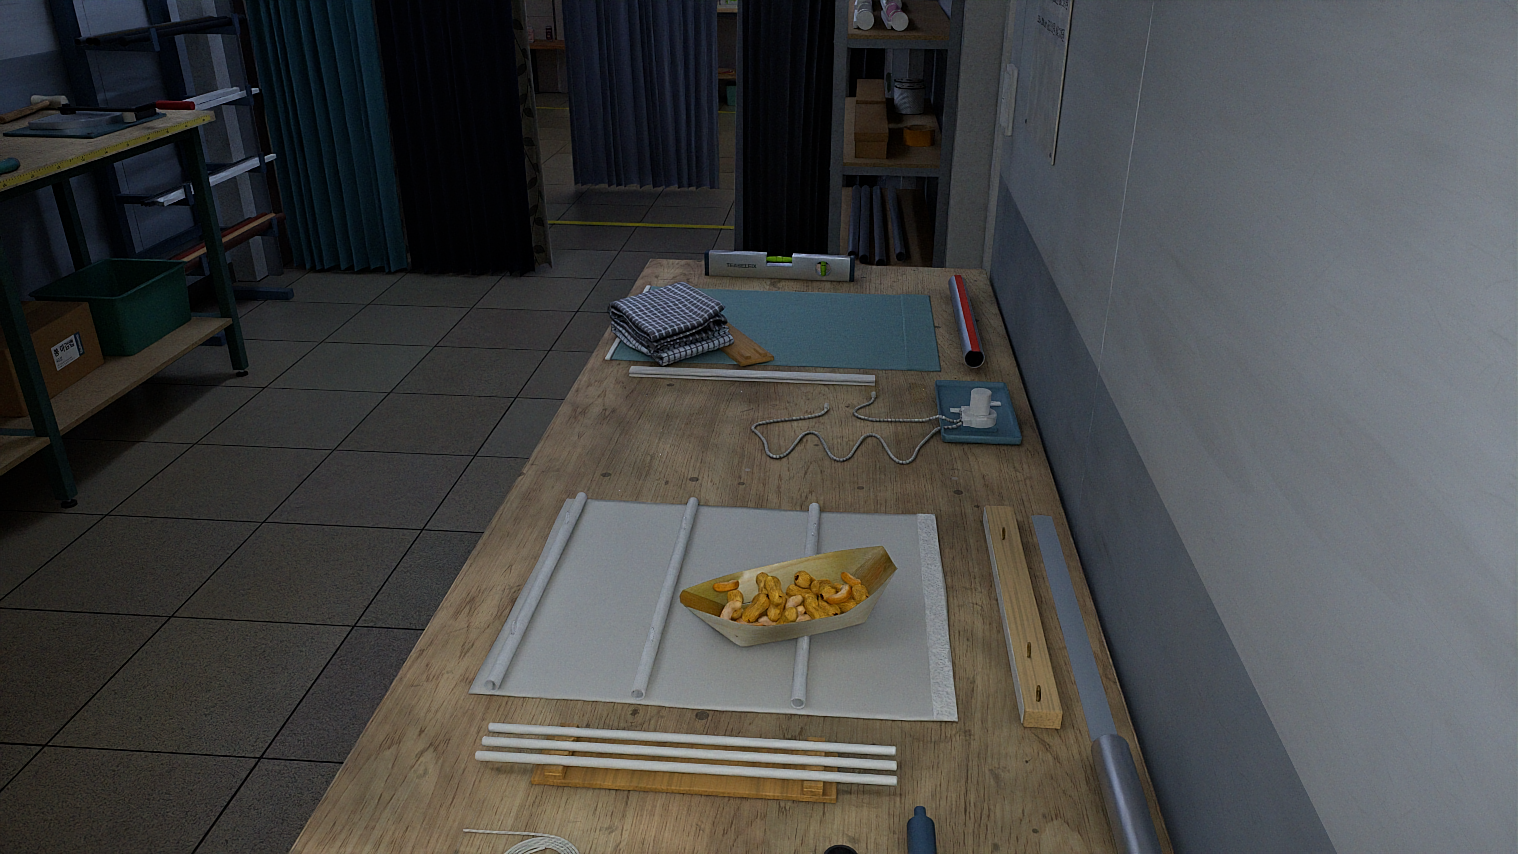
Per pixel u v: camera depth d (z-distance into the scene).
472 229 4.842
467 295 4.732
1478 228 0.510
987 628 1.154
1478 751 0.493
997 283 2.171
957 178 3.150
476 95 4.655
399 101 4.703
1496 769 0.480
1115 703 1.048
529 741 0.964
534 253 5.020
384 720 1.018
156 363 3.438
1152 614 1.009
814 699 1.046
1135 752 0.988
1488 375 0.497
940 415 1.594
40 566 2.801
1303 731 0.676
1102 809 0.925
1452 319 0.528
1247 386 0.793
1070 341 1.432
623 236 5.581
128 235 4.039
